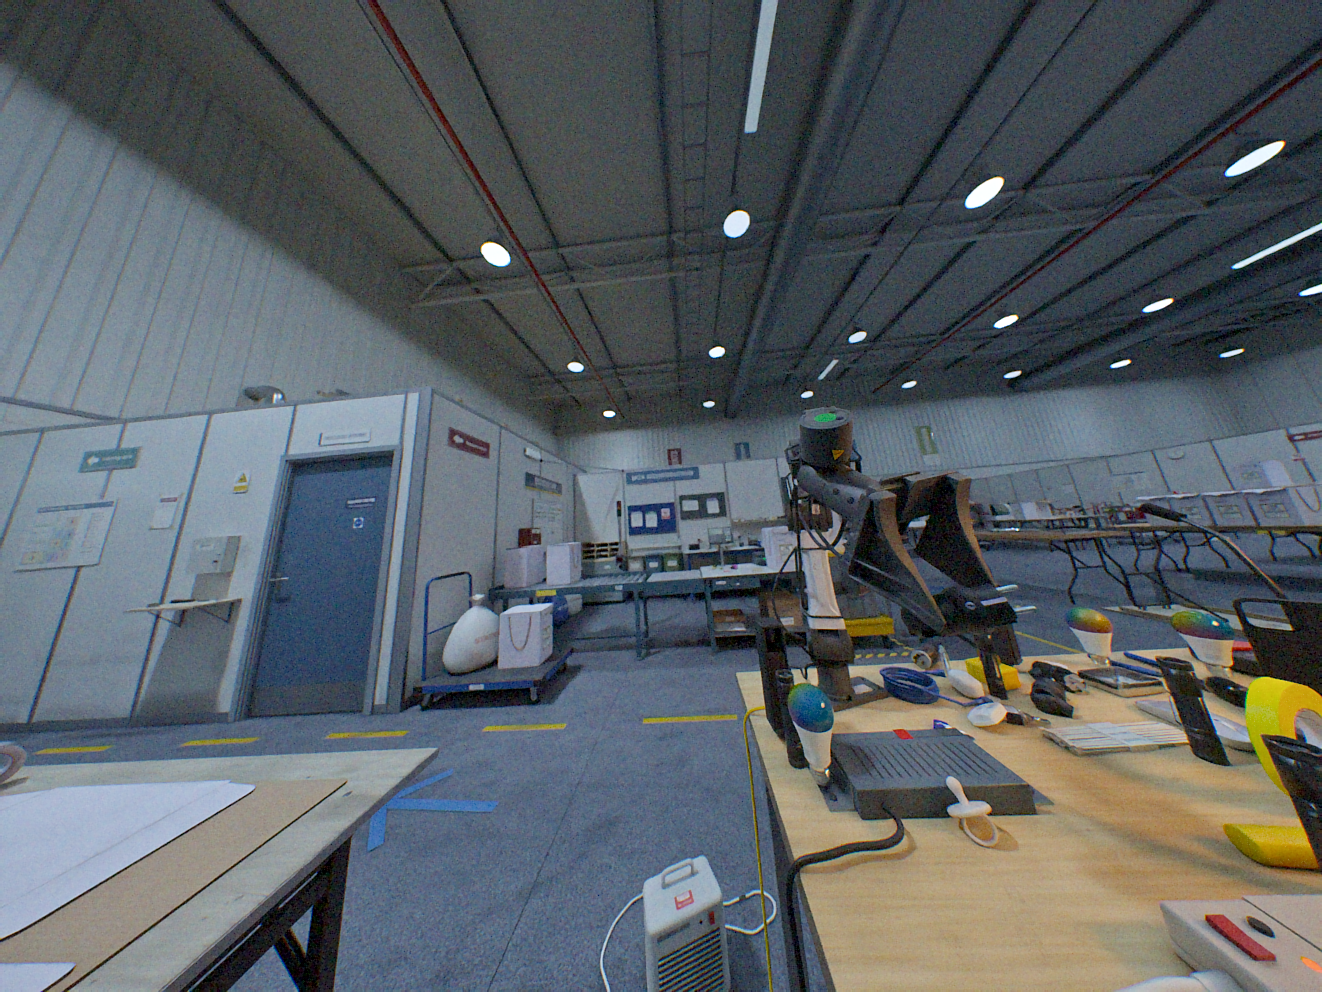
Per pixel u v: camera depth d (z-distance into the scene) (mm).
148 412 3970
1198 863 288
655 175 6361
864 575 297
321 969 497
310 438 2674
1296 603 484
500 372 11989
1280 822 317
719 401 16585
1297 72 5539
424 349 8449
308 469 2652
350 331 6551
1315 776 260
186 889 404
